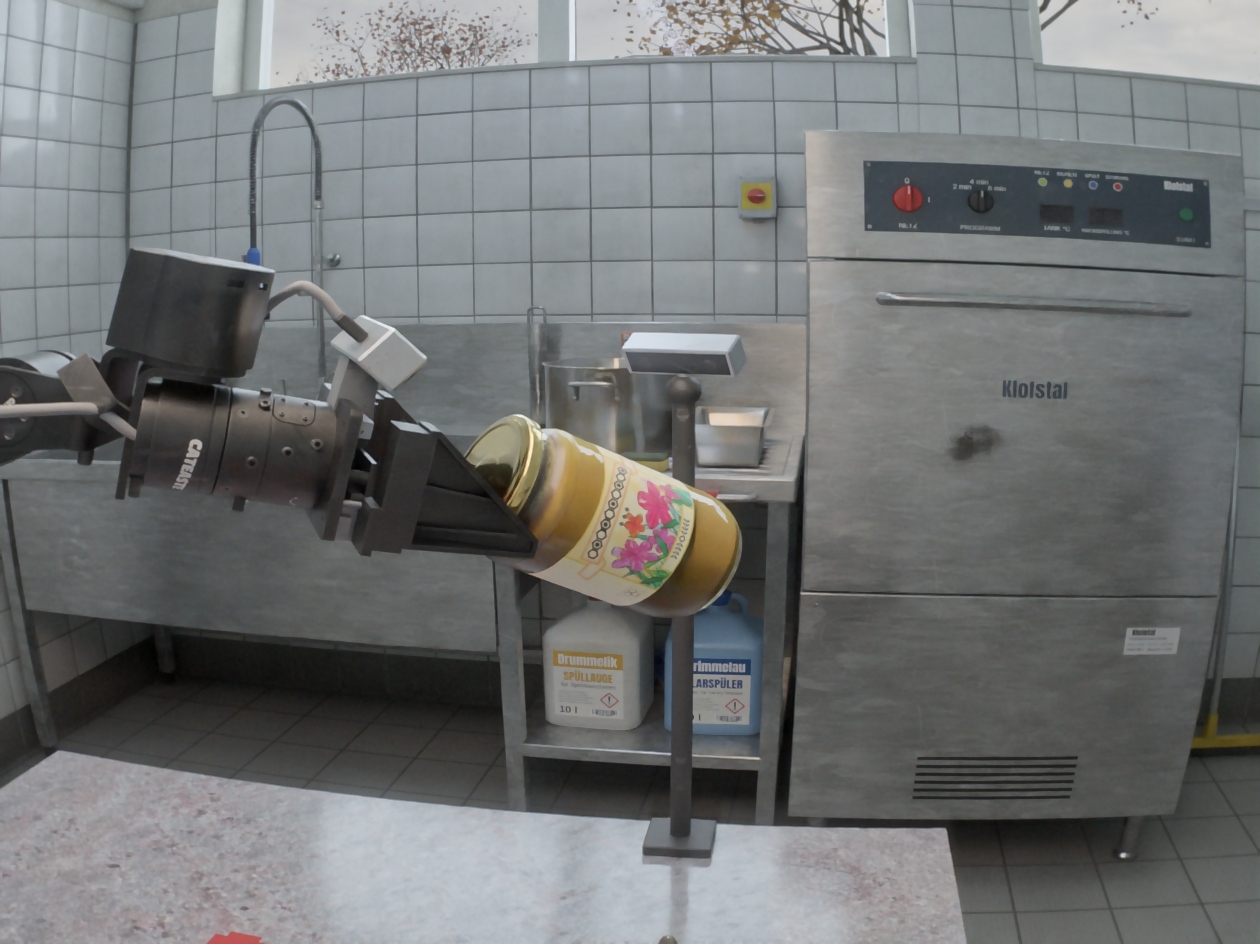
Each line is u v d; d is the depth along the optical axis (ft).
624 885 2.952
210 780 3.553
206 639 10.787
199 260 1.623
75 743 9.006
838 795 6.923
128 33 9.487
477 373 9.603
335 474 1.739
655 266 9.214
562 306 9.423
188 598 7.997
